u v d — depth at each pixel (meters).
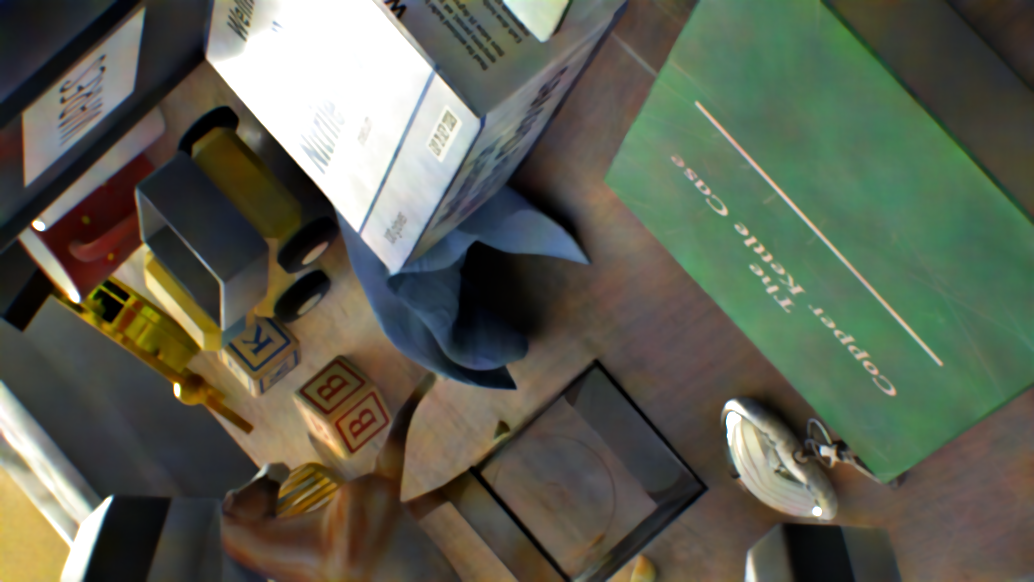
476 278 1.058
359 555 1.139
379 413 1.380
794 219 0.667
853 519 0.878
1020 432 0.707
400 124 0.763
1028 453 0.713
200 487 2.310
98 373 2.273
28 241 1.492
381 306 1.040
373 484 1.148
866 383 0.707
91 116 1.048
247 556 1.156
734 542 1.018
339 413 1.359
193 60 1.126
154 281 1.256
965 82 0.565
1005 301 0.596
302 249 1.170
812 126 0.617
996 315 0.606
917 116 0.567
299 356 1.481
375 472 1.153
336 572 1.141
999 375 0.629
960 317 0.624
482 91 0.699
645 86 0.756
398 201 0.827
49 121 0.986
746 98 0.637
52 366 2.271
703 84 0.654
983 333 0.619
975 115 0.562
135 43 0.997
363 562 1.138
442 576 1.132
